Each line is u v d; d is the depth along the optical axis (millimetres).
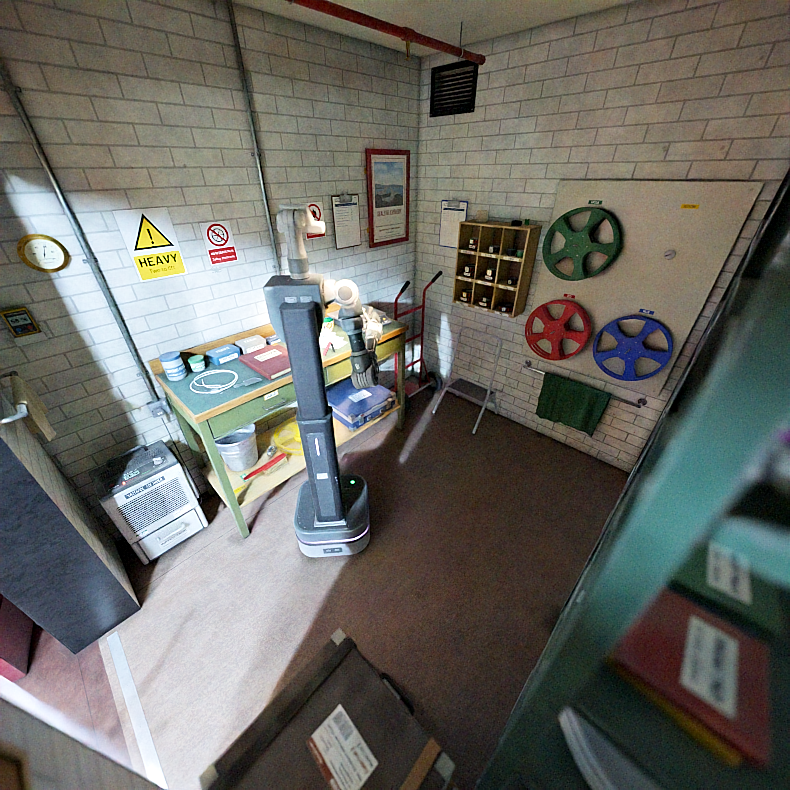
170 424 1941
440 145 2373
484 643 1531
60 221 1344
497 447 2599
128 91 1347
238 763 818
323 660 992
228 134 1634
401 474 2381
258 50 1598
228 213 1758
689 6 1420
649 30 1519
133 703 1371
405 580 1768
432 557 1871
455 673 1441
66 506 1385
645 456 1038
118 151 1388
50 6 1147
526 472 2384
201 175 1617
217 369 1819
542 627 1581
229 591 1732
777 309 177
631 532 283
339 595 1710
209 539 1977
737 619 486
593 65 1687
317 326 1259
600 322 2101
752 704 397
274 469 2096
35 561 1270
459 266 2493
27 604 1303
